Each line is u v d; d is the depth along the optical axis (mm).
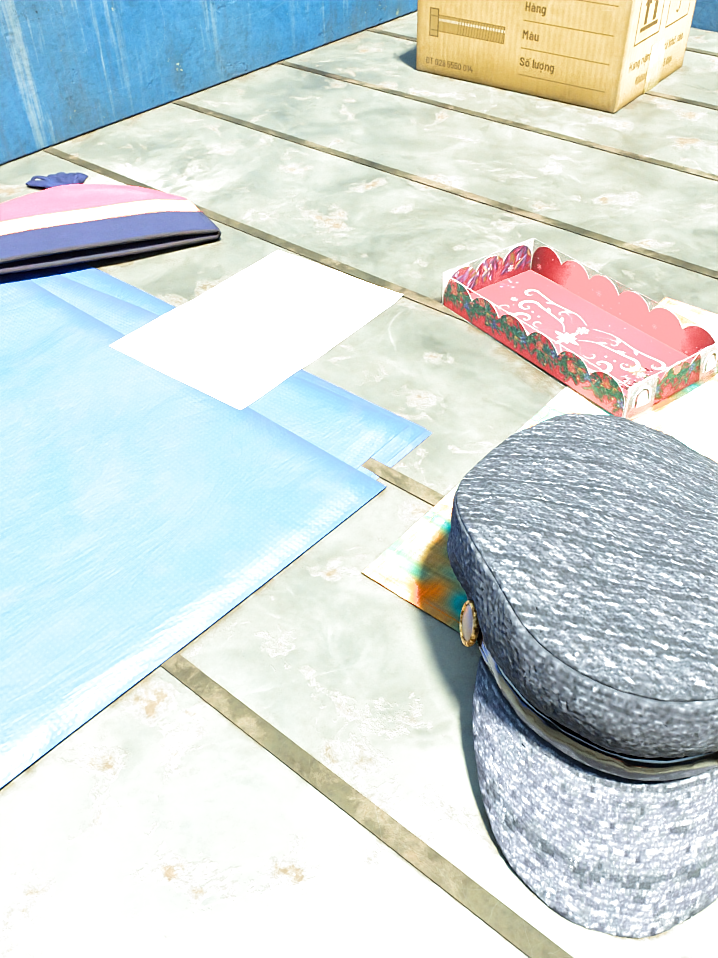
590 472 466
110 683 487
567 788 404
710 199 927
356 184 969
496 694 438
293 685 488
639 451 489
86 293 801
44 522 582
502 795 417
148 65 1115
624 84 1099
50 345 738
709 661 361
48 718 471
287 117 1121
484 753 429
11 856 419
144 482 610
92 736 466
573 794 402
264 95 1181
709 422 650
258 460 625
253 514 584
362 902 401
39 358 724
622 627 375
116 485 608
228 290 804
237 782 445
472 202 931
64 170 1010
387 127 1090
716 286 796
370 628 516
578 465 472
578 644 372
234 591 535
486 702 439
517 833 408
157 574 546
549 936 389
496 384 692
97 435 649
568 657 369
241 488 603
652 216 900
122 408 672
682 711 352
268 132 1080
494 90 1181
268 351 728
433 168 997
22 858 418
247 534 571
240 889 406
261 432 648
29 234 831
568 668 368
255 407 672
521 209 914
